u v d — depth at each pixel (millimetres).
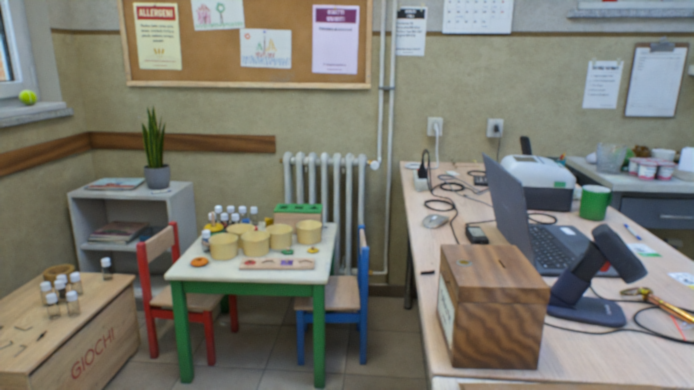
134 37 2248
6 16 1993
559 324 898
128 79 2301
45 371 1472
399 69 2203
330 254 1898
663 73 2102
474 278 751
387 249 2429
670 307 928
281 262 1794
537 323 740
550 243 1253
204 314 1896
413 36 2155
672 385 734
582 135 2221
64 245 2263
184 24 2212
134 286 2447
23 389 1401
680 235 2320
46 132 2118
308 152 2353
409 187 1830
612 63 2119
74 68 2297
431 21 2131
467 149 2284
